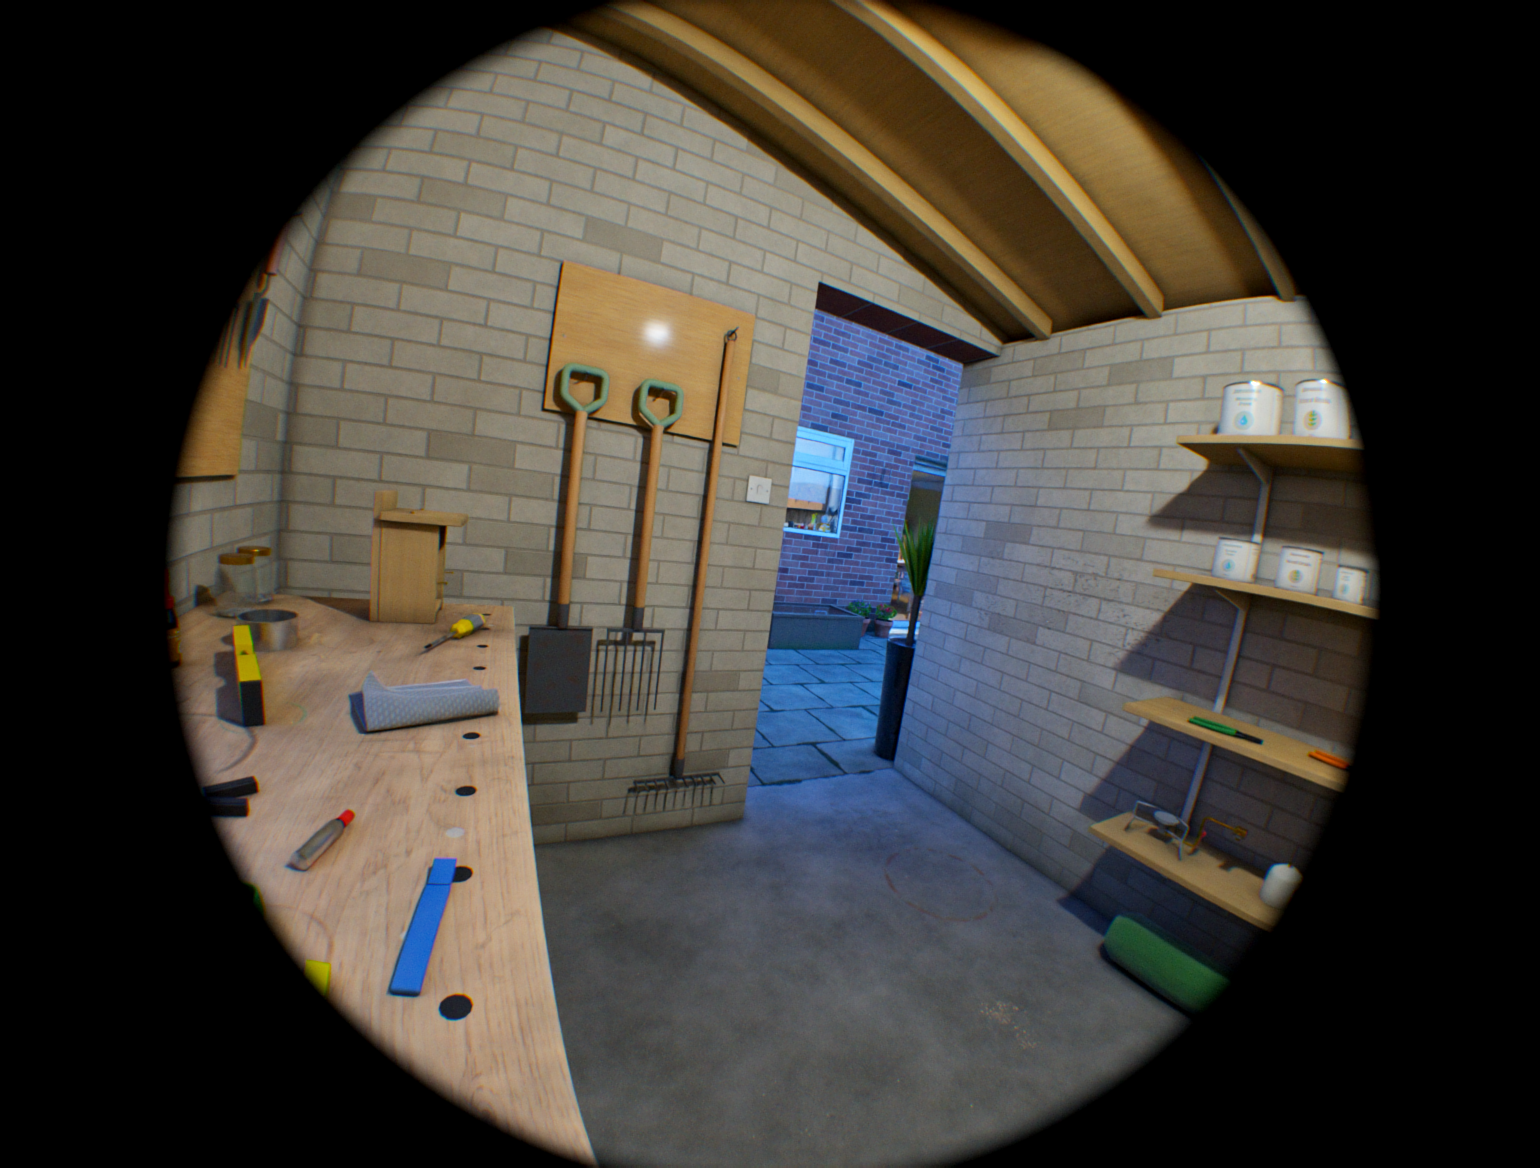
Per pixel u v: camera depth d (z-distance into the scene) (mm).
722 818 1970
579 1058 973
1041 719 1929
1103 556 1756
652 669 1738
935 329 2020
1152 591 1599
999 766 2079
